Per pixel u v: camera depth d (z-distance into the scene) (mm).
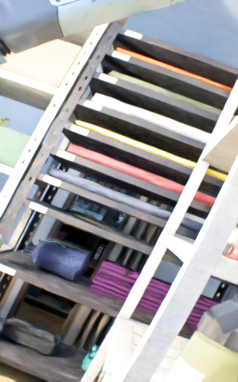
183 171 1544
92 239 4404
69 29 368
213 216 587
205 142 1580
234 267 581
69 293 1520
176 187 1568
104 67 1766
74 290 1581
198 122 1665
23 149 1668
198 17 2351
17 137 1671
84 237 4410
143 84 1601
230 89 1596
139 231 3016
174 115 1701
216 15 2243
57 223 2997
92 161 1601
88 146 1835
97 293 1688
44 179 1563
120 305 1619
